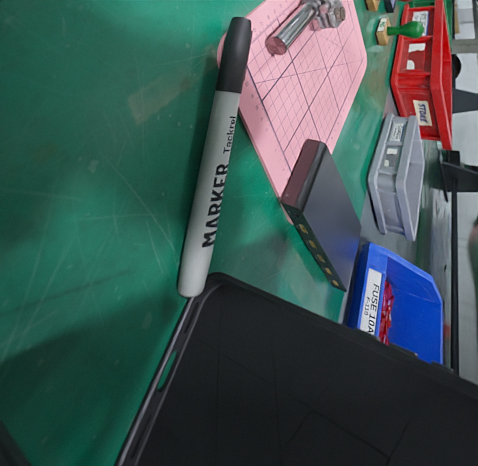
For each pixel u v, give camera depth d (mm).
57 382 108
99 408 118
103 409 119
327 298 280
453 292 795
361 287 316
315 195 233
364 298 306
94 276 120
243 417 123
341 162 332
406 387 113
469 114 3482
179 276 148
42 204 108
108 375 122
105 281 123
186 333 150
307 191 225
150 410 132
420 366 109
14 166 103
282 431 117
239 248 189
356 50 394
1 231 99
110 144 129
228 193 185
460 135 3305
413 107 552
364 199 383
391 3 541
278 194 224
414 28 461
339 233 268
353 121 373
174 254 151
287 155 238
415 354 115
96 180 124
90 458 114
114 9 135
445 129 536
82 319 116
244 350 139
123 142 134
